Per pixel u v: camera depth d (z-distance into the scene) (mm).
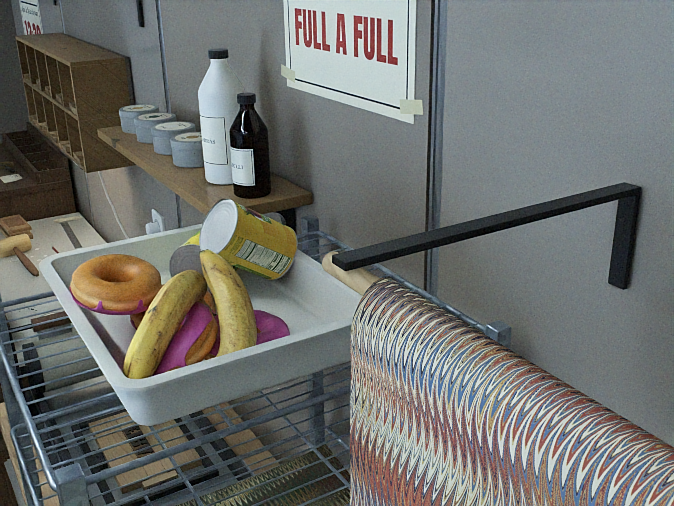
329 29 1130
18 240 2574
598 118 739
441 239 597
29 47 2479
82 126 2030
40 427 1735
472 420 433
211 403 758
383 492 543
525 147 833
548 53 777
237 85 1293
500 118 858
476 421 431
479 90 878
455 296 1003
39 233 2788
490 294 939
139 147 1601
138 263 897
